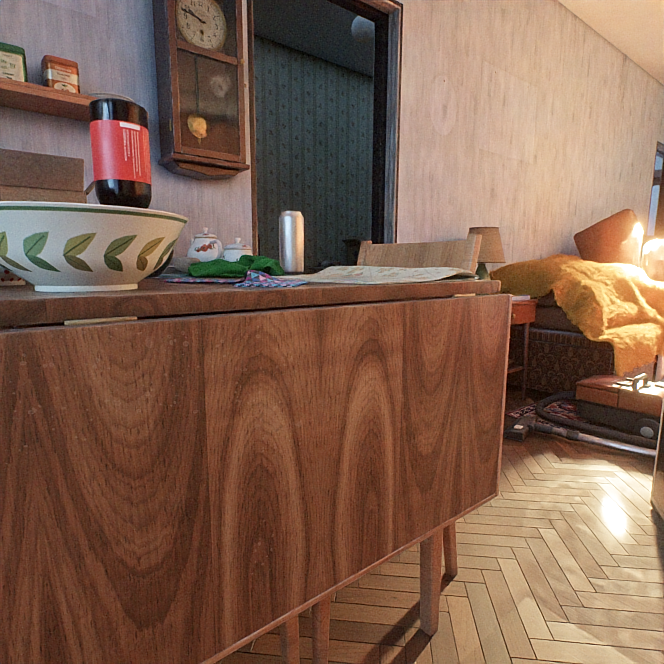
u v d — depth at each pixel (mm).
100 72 1433
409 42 2259
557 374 2492
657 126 4558
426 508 720
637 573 1126
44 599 383
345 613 995
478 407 780
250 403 488
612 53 3706
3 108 1293
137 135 696
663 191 5343
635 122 4191
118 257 448
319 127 4033
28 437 361
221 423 468
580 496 1500
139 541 429
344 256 4411
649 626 962
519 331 2641
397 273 872
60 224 404
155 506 435
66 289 460
